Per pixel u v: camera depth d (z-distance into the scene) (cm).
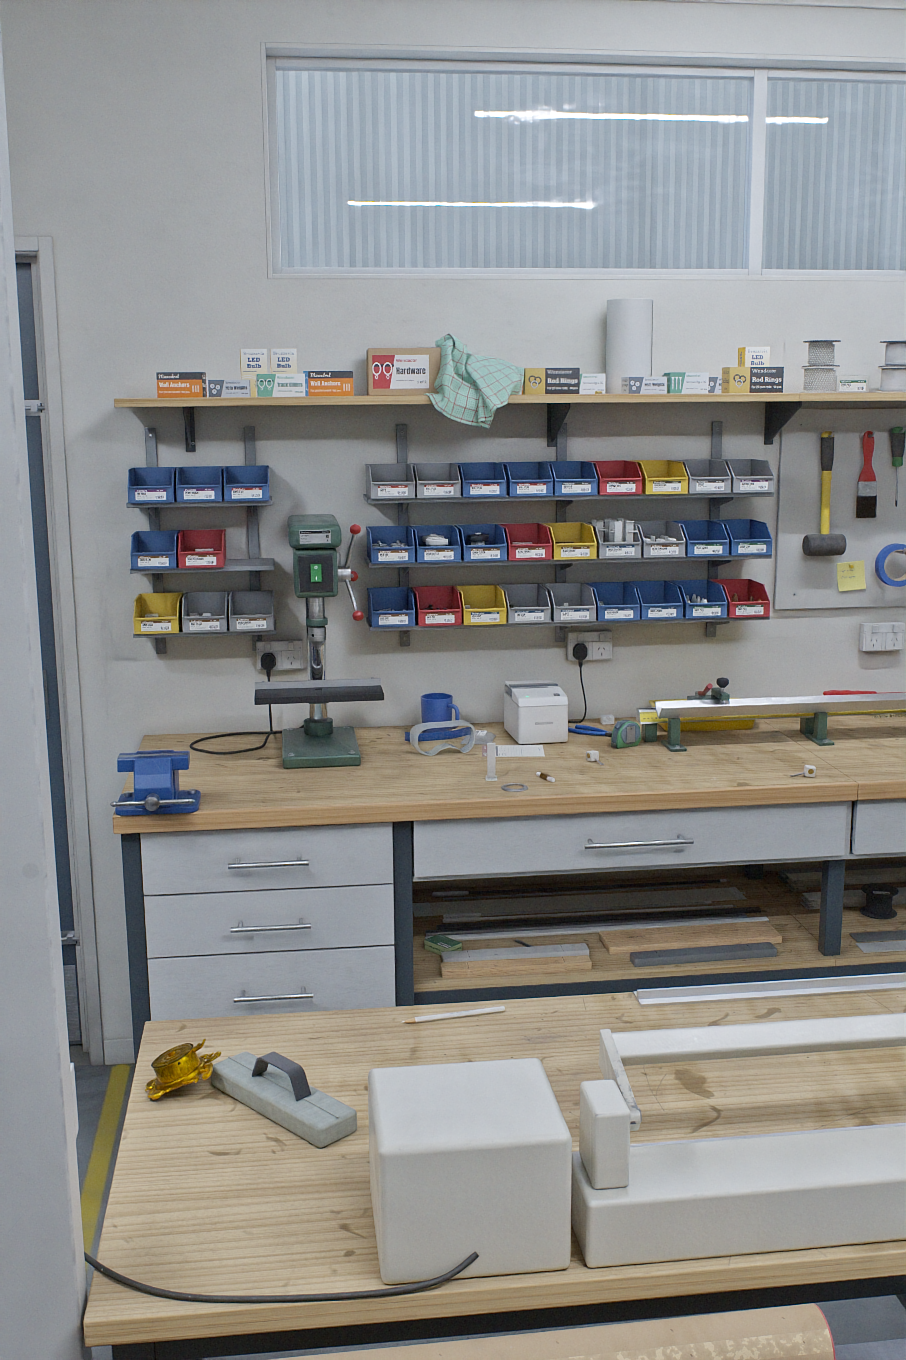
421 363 320.0
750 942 322.8
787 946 322.0
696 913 341.1
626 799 293.0
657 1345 126.3
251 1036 186.8
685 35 330.5
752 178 347.6
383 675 352.7
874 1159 141.4
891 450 352.4
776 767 312.3
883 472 356.5
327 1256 138.4
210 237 326.4
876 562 356.6
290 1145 159.2
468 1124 134.8
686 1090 171.1
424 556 329.0
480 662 355.1
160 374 313.2
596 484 331.2
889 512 358.8
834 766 312.7
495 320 338.4
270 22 318.6
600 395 319.3
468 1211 132.8
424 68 332.8
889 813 304.2
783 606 360.3
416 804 287.5
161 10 315.2
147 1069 177.6
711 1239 136.7
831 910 314.1
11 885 121.4
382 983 297.4
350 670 351.4
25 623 117.0
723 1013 192.5
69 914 366.3
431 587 347.4
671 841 294.5
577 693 360.0
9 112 315.5
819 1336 127.9
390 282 333.6
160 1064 170.0
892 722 354.2
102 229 323.1
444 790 296.4
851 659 367.5
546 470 335.1
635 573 355.5
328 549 312.5
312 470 340.2
